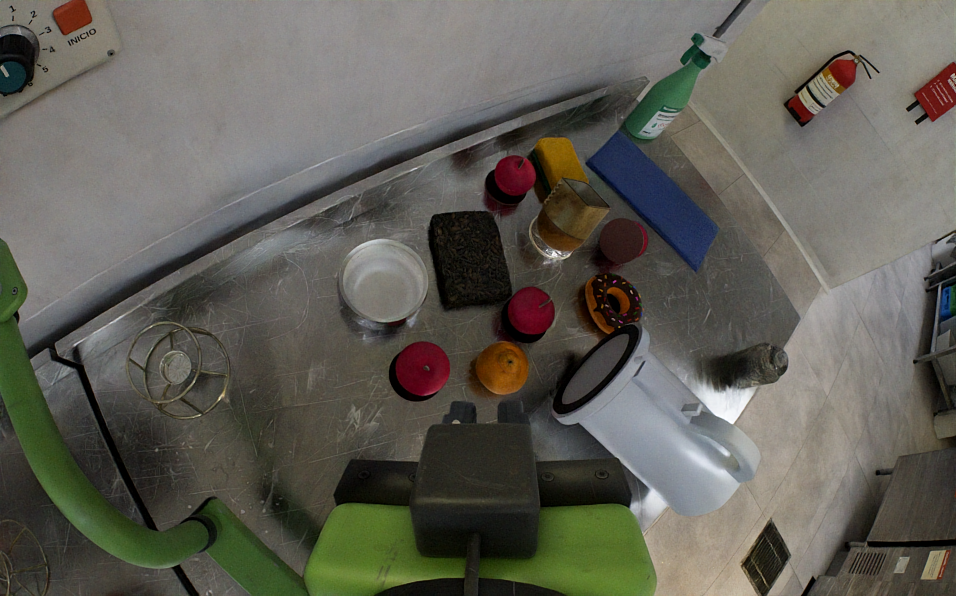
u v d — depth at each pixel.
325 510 0.462
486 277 0.598
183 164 0.384
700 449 0.446
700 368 0.664
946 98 1.093
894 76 1.307
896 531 1.290
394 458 0.504
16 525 0.332
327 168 0.564
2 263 0.179
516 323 0.564
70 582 0.334
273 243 0.523
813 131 1.845
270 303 0.534
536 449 0.551
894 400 2.082
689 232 0.763
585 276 0.668
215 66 0.313
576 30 0.605
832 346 2.031
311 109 0.442
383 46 0.421
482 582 0.082
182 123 0.340
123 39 0.231
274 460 0.468
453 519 0.092
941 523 1.064
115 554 0.174
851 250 1.941
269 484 0.456
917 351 2.389
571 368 0.605
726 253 0.780
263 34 0.316
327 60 0.392
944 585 0.779
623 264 0.697
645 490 0.565
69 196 0.305
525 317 0.554
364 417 0.514
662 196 0.778
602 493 0.117
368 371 0.535
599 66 0.773
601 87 0.877
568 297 0.646
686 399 0.449
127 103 0.280
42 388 0.401
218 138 0.388
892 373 2.165
